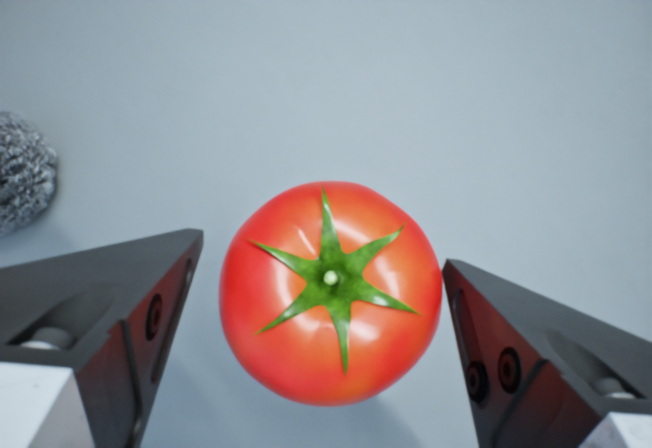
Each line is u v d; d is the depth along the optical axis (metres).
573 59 0.311
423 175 0.303
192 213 0.296
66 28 0.301
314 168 0.300
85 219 0.293
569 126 0.308
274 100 0.303
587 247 0.303
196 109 0.300
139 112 0.299
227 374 0.290
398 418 0.292
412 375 0.294
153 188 0.296
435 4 0.311
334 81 0.305
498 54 0.310
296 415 0.290
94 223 0.293
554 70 0.310
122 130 0.298
